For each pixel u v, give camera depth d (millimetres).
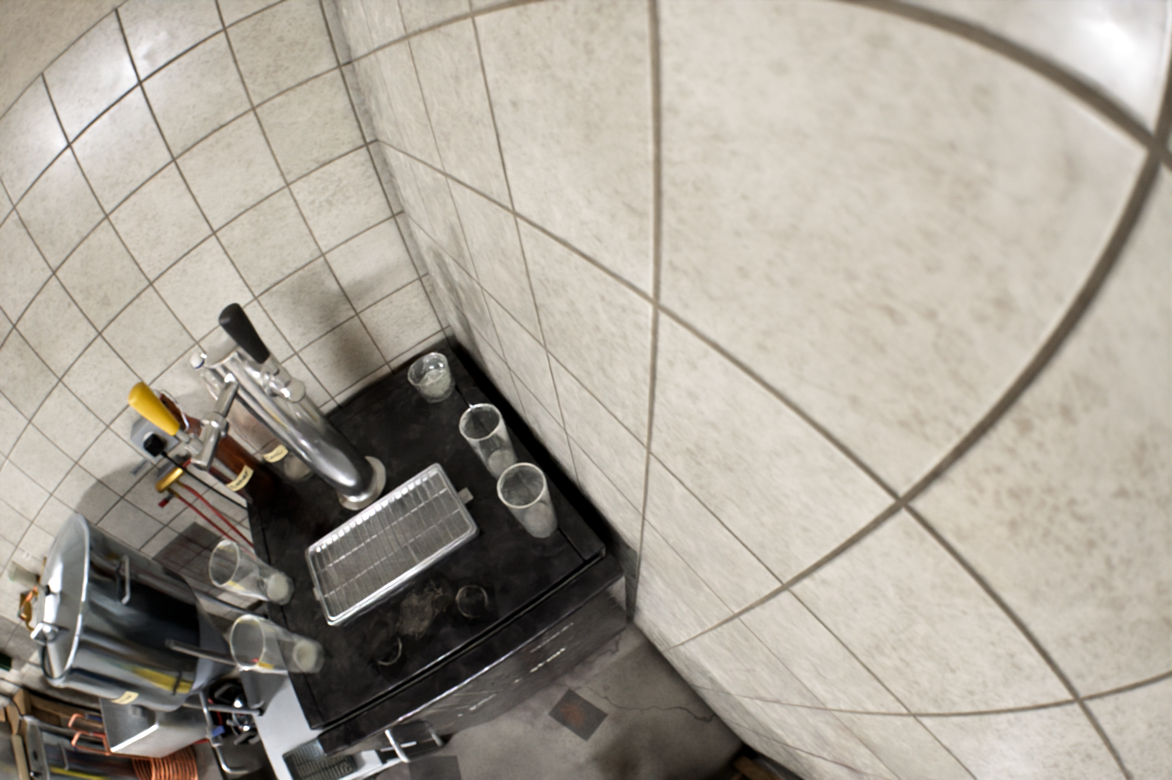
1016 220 53
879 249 93
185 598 506
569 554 574
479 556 582
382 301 759
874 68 62
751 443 202
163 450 512
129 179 291
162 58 218
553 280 297
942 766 149
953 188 64
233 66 312
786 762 621
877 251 94
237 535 809
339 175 549
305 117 447
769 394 171
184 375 535
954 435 97
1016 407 73
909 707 170
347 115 489
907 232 82
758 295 146
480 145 265
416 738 603
